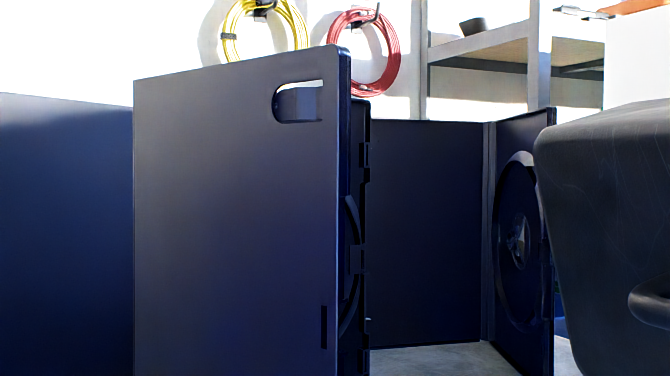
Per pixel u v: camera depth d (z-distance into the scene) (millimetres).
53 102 375
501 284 521
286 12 1697
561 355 507
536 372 441
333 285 208
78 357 394
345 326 371
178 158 271
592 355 276
